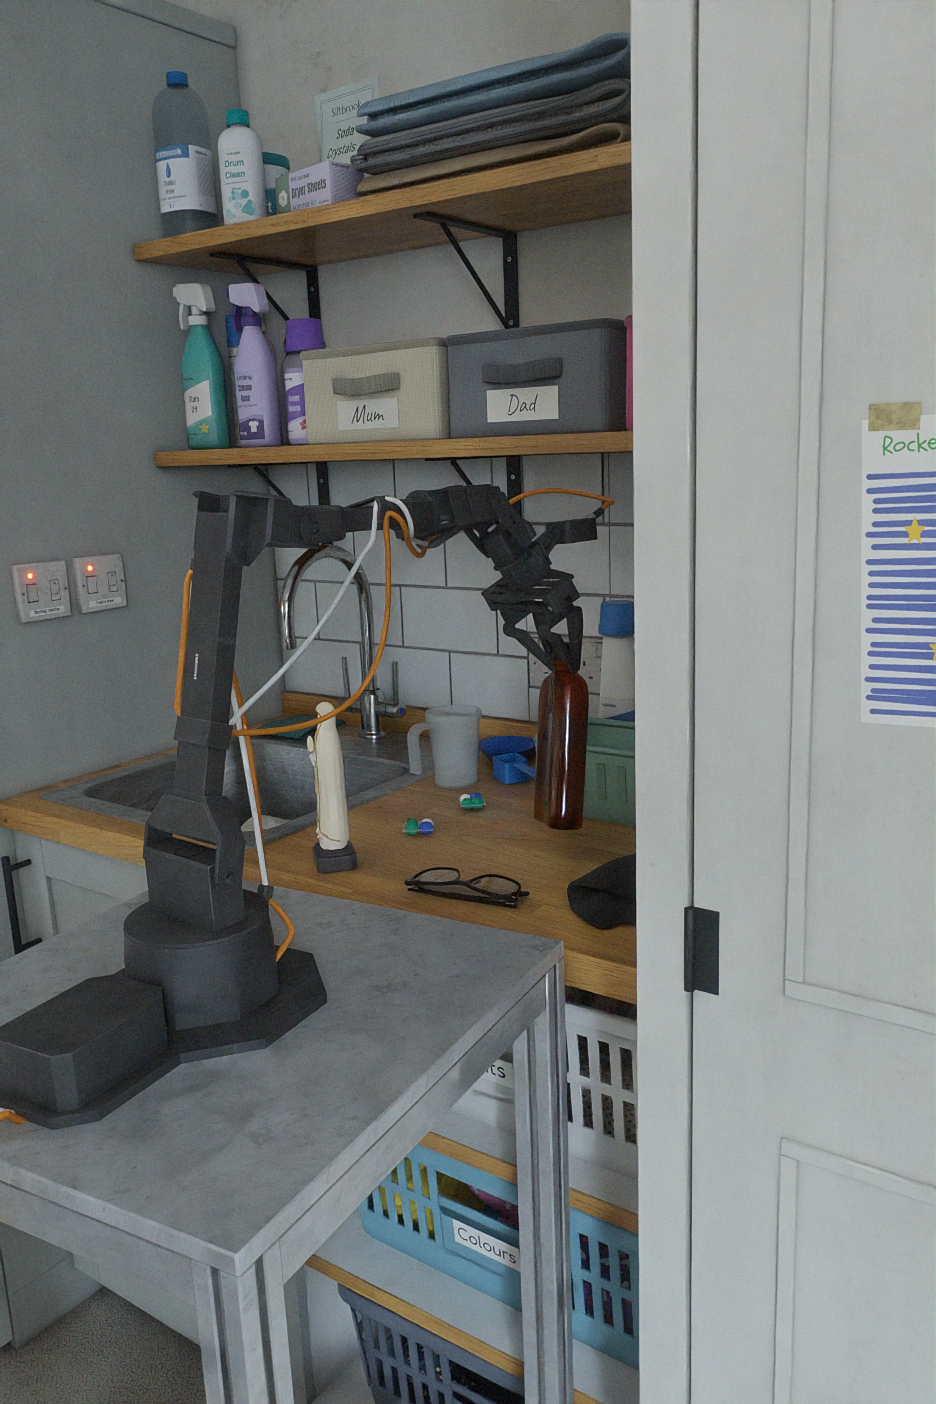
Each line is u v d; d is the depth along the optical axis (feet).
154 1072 2.830
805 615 2.508
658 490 2.650
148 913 3.209
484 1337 4.388
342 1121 2.637
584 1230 4.148
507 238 5.479
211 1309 2.282
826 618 2.495
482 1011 3.124
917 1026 2.557
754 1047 2.831
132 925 3.130
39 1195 2.487
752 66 2.342
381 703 6.298
